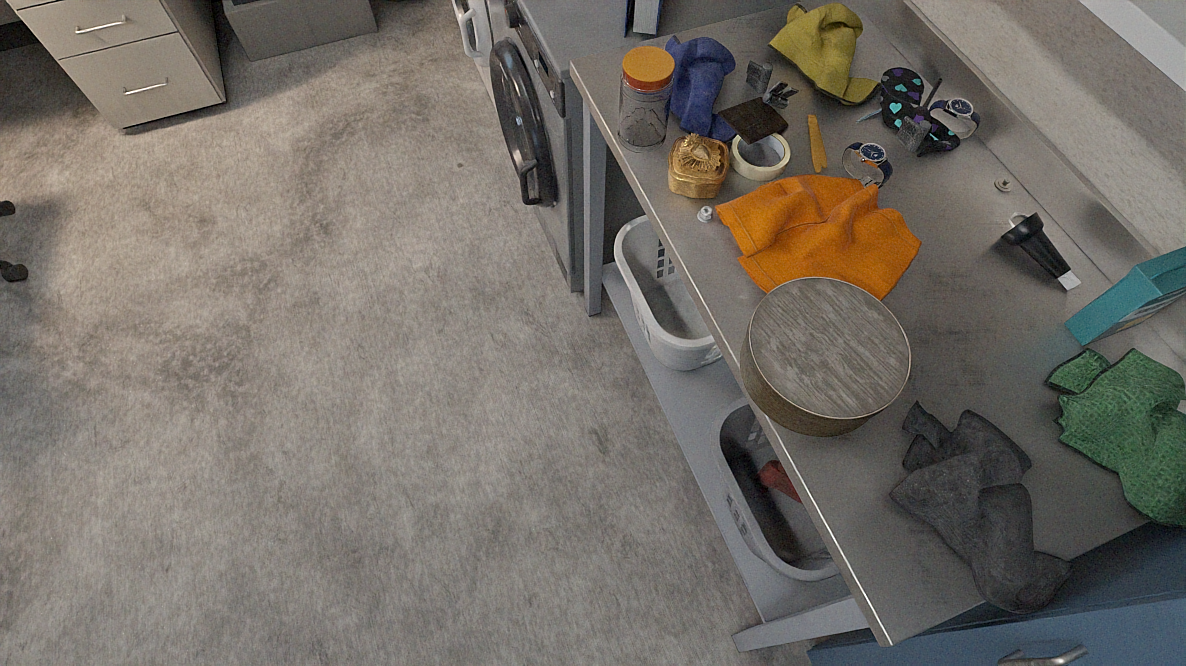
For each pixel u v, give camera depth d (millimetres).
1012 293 971
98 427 1809
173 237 2130
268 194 2219
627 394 1863
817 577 1180
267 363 1907
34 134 2357
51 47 2000
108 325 1968
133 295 2020
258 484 1733
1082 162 980
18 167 2279
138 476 1742
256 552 1648
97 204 2197
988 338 934
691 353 1521
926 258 1002
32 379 1879
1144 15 574
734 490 1258
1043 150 1017
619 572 1628
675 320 1748
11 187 2234
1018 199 1060
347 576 1621
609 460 1769
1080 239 1006
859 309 866
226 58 2557
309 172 2268
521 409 1840
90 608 1581
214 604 1587
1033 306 960
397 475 1746
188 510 1698
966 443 809
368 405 1844
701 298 966
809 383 813
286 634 1556
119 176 2258
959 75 1122
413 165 2284
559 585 1613
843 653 1271
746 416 1391
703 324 1742
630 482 1739
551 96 1378
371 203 2201
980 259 1001
